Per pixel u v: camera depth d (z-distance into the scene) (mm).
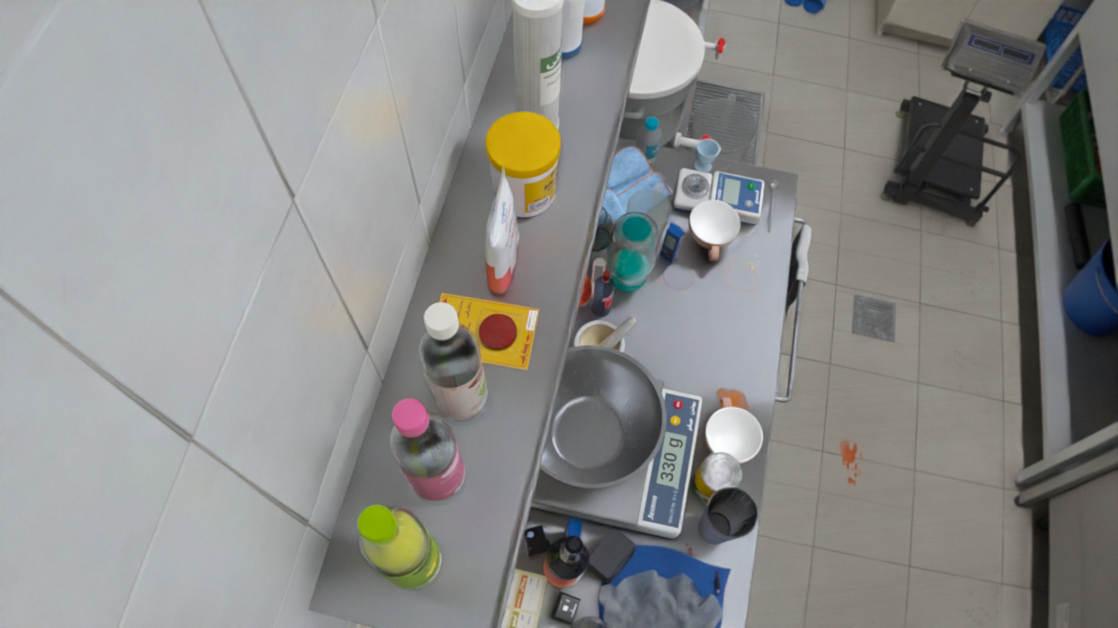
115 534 450
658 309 1642
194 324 499
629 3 1258
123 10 363
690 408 1474
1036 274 2472
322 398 769
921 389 2483
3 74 303
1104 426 2218
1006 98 3035
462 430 944
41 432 369
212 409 547
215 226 500
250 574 671
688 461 1429
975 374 2507
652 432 1354
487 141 989
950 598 2196
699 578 1404
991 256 2705
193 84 439
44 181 337
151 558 498
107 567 447
